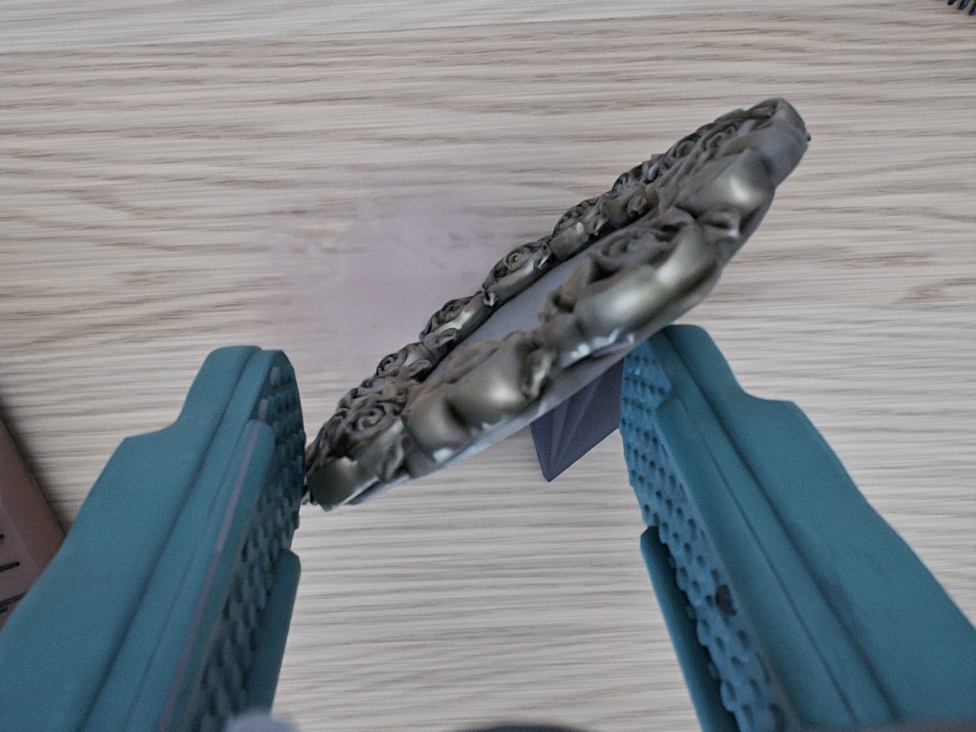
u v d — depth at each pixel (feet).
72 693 0.179
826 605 0.203
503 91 0.640
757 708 0.228
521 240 0.633
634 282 0.246
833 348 0.624
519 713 0.612
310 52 0.644
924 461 0.618
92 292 0.636
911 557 0.216
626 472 0.621
